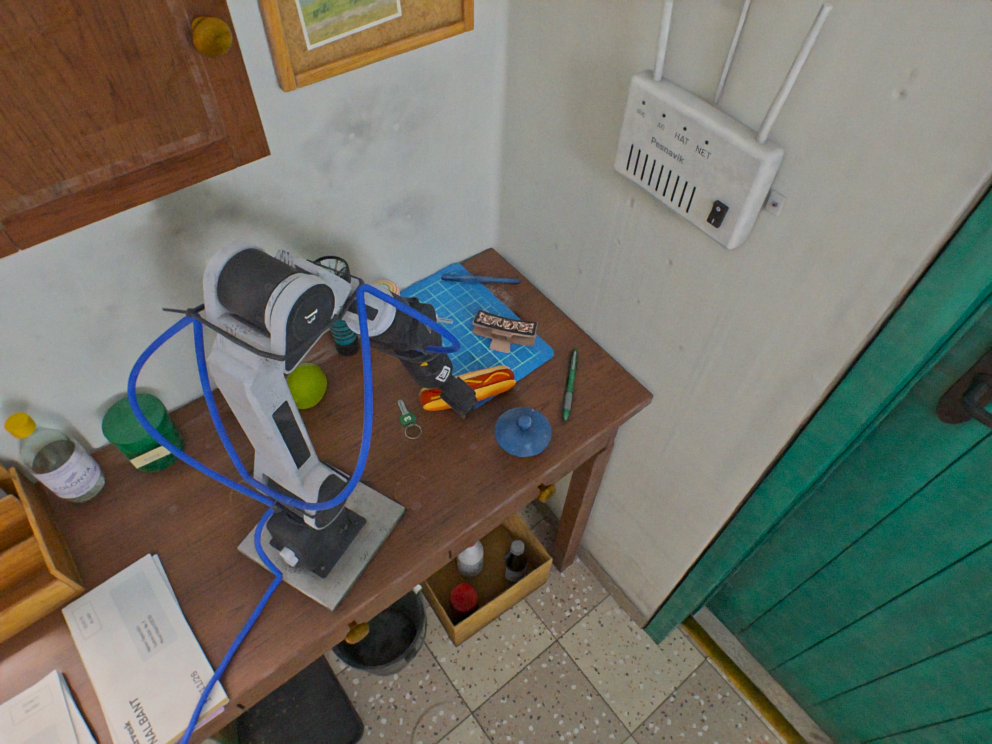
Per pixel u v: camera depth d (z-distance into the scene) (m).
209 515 0.850
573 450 0.931
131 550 0.817
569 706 1.435
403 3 0.751
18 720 0.687
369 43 0.757
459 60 0.873
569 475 1.452
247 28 0.670
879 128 0.546
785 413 0.806
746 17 0.594
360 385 0.988
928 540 0.919
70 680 0.722
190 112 0.617
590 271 0.997
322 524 0.720
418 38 0.786
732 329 0.809
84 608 0.764
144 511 0.850
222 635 0.759
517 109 0.947
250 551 0.809
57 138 0.555
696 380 0.916
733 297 0.781
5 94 0.510
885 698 1.175
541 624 1.542
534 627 1.537
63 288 0.726
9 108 0.518
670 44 0.676
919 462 0.867
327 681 1.443
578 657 1.499
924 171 0.533
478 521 0.860
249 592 0.791
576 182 0.918
